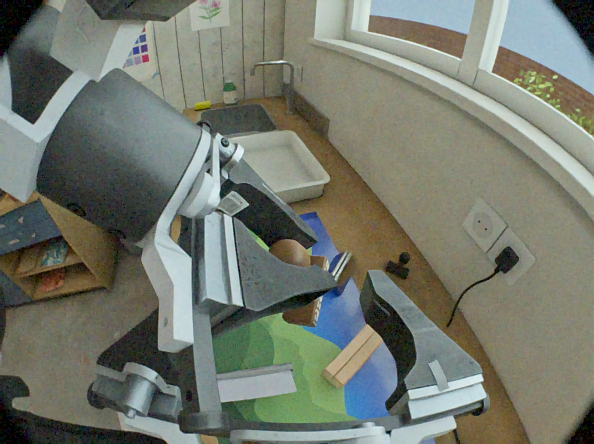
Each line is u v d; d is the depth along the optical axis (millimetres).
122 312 1318
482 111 327
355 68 688
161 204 73
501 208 365
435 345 99
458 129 418
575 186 199
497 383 367
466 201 447
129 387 63
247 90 1359
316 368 417
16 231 784
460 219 473
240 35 1095
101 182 59
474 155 399
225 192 124
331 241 628
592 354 175
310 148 945
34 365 902
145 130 64
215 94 1308
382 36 682
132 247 1547
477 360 411
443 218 523
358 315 494
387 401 95
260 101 1320
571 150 269
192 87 1225
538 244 297
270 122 1135
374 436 56
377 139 698
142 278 1506
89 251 1224
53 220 891
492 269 405
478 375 82
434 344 100
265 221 157
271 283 92
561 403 211
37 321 1119
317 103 1022
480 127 365
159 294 68
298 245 148
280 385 347
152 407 68
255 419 347
